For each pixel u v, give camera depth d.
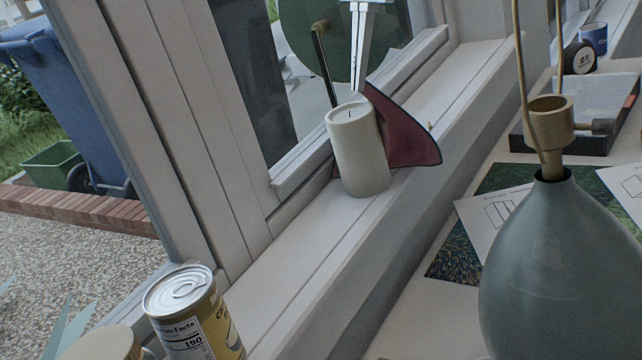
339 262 0.649
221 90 0.651
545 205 0.465
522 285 0.477
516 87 1.216
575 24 2.027
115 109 0.541
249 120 0.692
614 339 0.455
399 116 0.779
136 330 0.576
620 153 0.908
